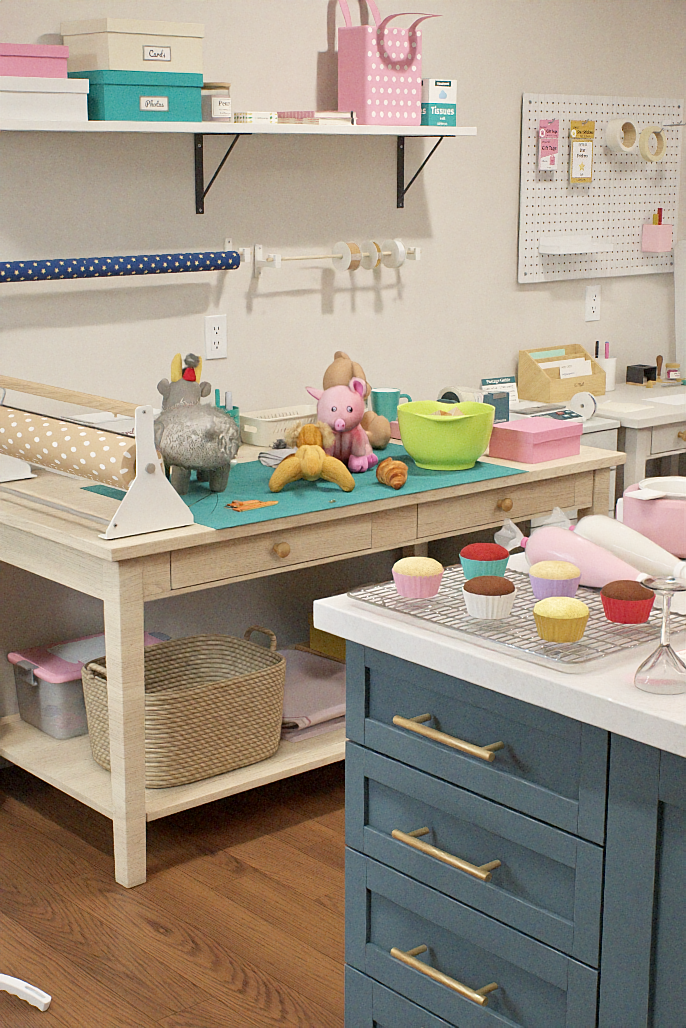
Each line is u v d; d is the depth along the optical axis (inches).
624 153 199.26
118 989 114.60
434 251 182.03
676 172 206.58
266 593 174.30
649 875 69.91
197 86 146.67
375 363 179.03
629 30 197.30
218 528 128.45
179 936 122.35
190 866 134.29
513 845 76.67
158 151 155.54
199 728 135.54
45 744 145.49
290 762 141.42
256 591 173.32
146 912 126.17
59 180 148.98
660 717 66.62
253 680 138.38
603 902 72.55
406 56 165.12
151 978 116.14
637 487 94.92
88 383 154.84
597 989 73.41
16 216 146.70
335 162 170.30
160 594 127.48
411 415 150.08
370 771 83.70
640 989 71.30
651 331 210.23
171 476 139.96
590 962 73.43
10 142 145.03
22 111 135.71
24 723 150.78
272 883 131.23
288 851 137.22
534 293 194.18
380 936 85.57
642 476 182.93
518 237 190.67
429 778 80.18
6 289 147.31
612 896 71.78
